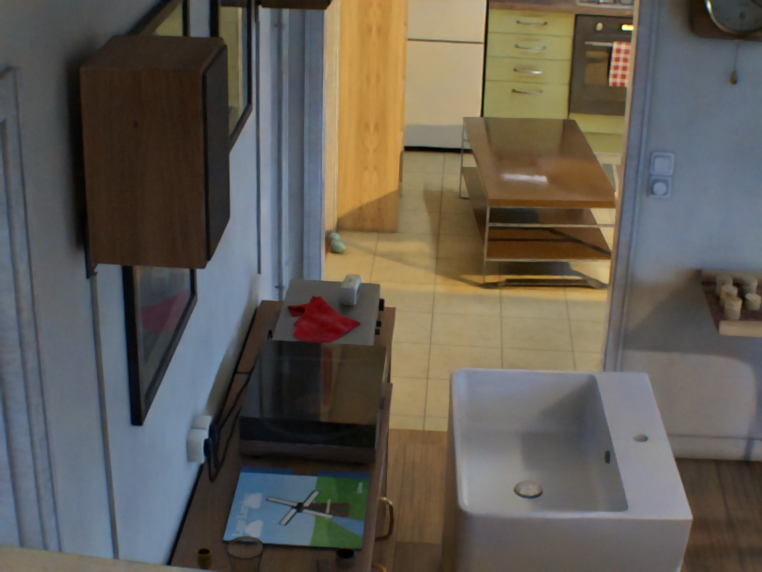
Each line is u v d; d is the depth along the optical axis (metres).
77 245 2.087
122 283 2.397
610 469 3.691
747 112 4.237
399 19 6.213
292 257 4.580
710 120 4.260
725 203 4.375
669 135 4.293
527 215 6.488
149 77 1.925
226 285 3.539
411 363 5.418
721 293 4.258
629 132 4.298
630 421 3.783
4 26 1.671
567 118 7.721
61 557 0.860
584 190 6.032
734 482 4.636
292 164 4.438
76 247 2.082
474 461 3.919
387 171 6.536
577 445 4.009
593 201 5.921
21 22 1.738
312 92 4.315
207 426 3.142
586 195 5.974
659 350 4.621
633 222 4.412
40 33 1.824
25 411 1.853
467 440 4.027
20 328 1.805
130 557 2.548
